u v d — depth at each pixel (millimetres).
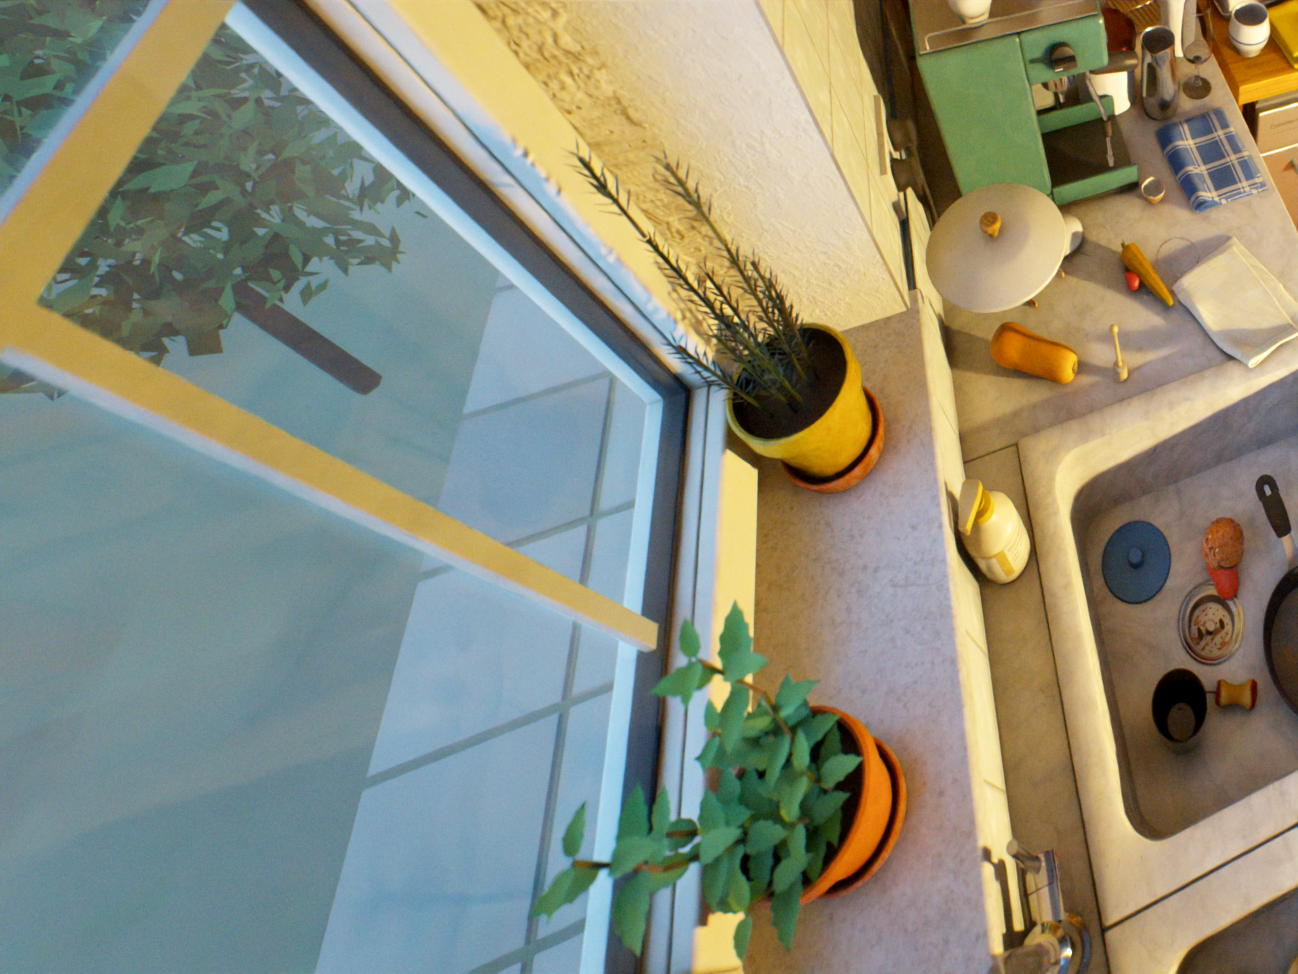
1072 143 1252
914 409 789
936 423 786
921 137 1273
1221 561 974
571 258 544
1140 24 1462
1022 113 1025
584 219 529
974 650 766
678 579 588
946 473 775
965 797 601
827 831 483
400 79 427
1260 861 722
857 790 525
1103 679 905
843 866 494
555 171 506
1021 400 1004
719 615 579
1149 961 679
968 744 622
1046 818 749
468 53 449
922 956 547
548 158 501
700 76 586
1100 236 1165
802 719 511
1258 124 1530
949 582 693
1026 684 815
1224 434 1089
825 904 561
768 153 655
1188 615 1032
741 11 565
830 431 660
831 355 706
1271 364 1029
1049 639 841
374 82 418
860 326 843
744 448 685
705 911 482
